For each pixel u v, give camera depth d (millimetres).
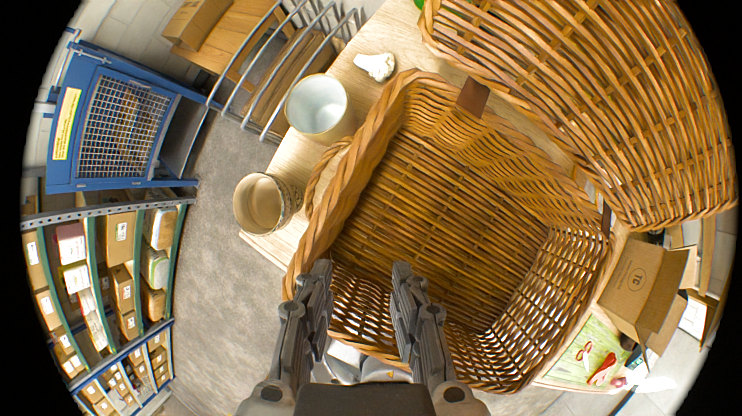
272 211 316
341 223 317
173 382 1603
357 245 354
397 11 315
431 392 64
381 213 336
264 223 284
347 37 883
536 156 175
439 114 237
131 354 757
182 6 492
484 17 104
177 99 762
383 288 350
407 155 334
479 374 219
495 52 128
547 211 283
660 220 105
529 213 333
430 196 343
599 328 350
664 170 73
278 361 68
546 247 315
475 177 331
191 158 1275
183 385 1577
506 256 336
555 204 233
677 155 53
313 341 113
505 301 344
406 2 312
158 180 889
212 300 1367
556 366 363
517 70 127
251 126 811
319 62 926
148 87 510
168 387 1634
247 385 1448
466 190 329
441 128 272
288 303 104
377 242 346
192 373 1510
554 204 245
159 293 1195
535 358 213
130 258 787
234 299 1352
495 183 328
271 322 1352
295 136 343
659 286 166
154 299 1106
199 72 1117
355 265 348
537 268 313
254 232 250
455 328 333
